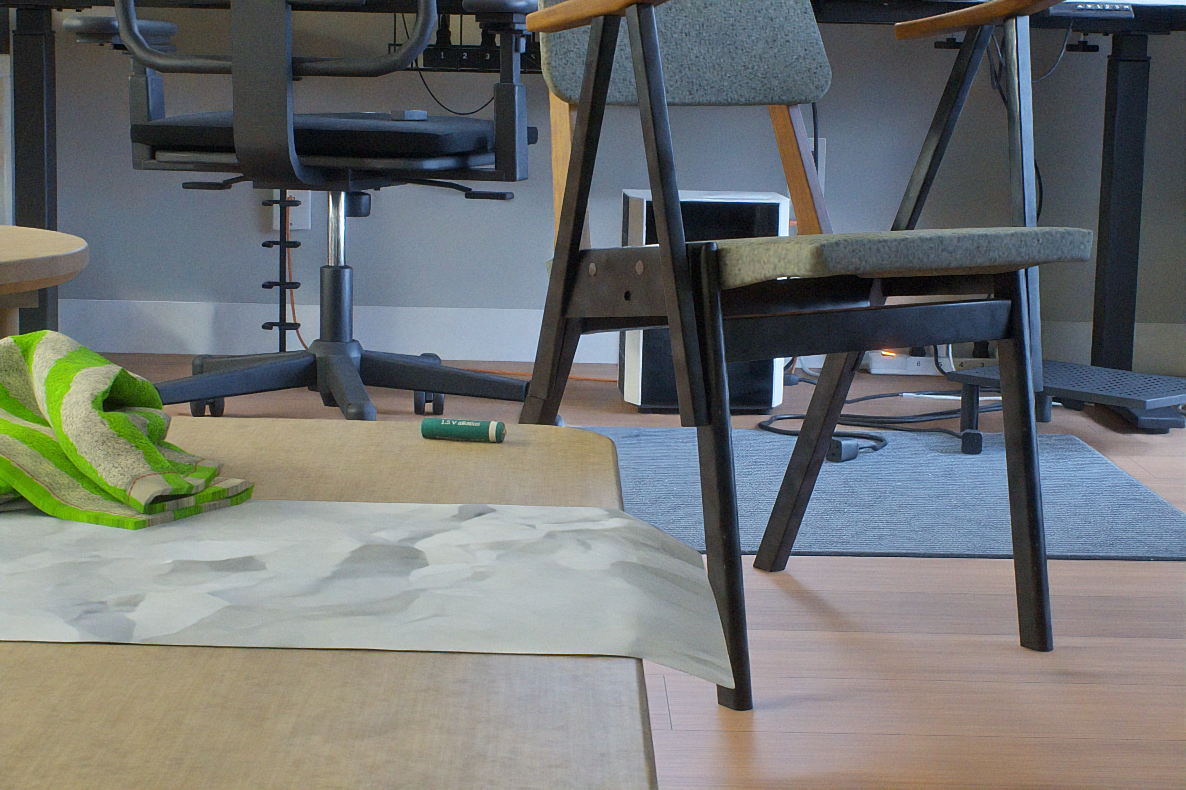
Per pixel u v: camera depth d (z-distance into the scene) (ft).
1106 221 13.843
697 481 11.143
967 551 9.770
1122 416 13.196
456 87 14.861
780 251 7.286
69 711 2.463
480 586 3.039
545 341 8.096
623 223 13.515
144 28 11.168
